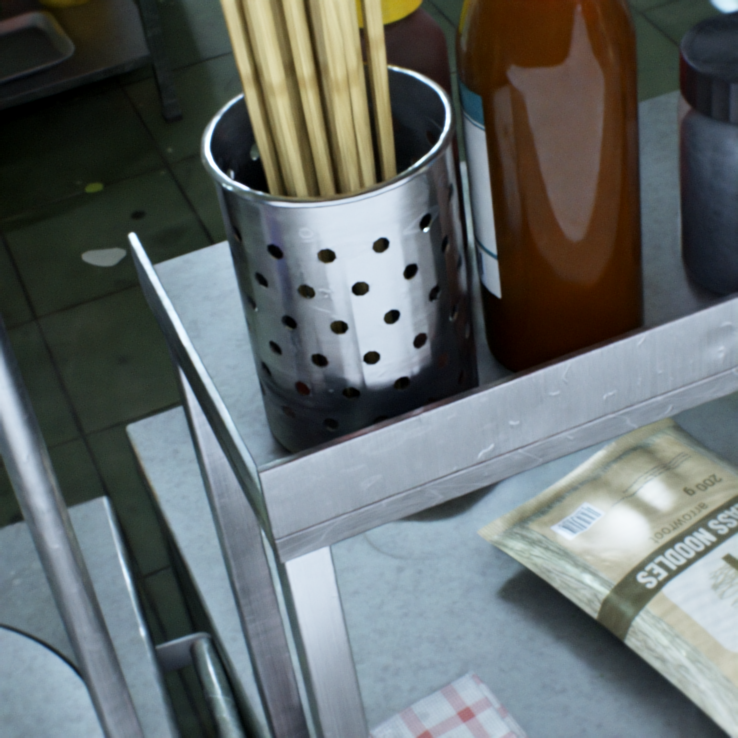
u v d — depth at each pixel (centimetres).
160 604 208.8
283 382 64.0
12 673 104.7
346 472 62.8
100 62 286.7
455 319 63.6
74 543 65.5
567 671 99.3
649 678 98.1
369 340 61.4
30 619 108.0
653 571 98.1
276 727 93.9
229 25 56.5
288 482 62.0
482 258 66.1
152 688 102.4
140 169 285.7
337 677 69.6
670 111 82.2
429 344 62.7
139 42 290.3
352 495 63.6
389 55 67.2
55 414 239.3
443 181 59.9
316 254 58.9
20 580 110.8
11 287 264.3
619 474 105.7
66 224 275.8
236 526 84.0
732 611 95.4
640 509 102.2
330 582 66.2
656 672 98.4
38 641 106.9
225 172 63.1
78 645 68.5
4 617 108.4
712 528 100.0
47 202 281.6
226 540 84.3
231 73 306.3
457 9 313.6
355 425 64.0
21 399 60.5
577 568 100.2
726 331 66.1
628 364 65.1
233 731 101.9
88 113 302.1
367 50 59.2
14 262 269.9
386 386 62.9
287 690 92.4
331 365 62.2
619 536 100.9
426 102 62.7
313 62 57.2
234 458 66.4
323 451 61.8
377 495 64.1
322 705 70.2
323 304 60.3
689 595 96.4
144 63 287.4
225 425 65.8
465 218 74.8
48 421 238.3
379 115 60.7
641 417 67.1
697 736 94.6
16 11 305.2
